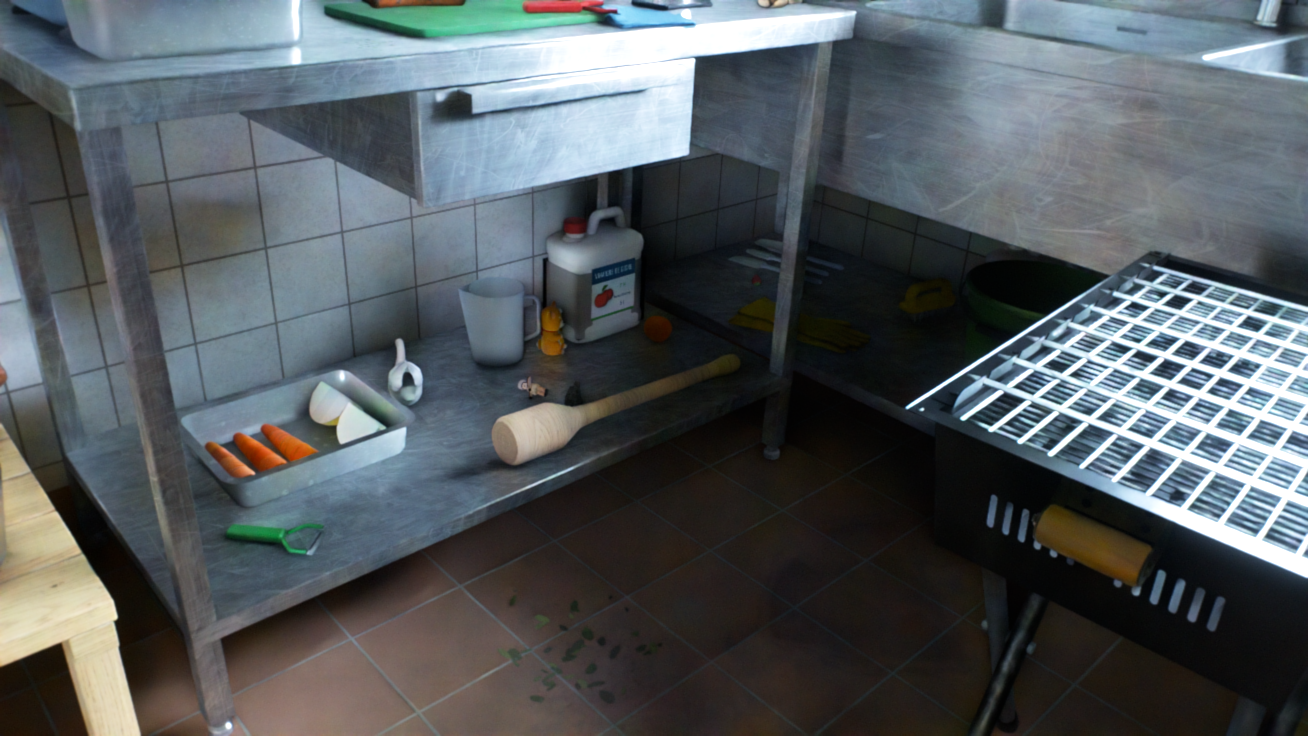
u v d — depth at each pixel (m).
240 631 1.573
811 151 1.807
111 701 1.250
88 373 1.688
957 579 1.771
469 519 1.552
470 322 1.967
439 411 1.820
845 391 2.007
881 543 1.856
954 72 1.623
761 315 2.233
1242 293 1.164
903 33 1.665
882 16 1.686
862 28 1.721
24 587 1.198
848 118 1.801
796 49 1.844
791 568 1.778
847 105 1.795
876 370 2.050
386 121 1.284
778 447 2.146
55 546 1.270
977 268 1.873
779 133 1.929
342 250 1.931
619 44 1.378
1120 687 1.550
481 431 1.764
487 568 1.740
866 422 2.261
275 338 1.901
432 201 1.271
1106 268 1.526
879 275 2.532
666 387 1.870
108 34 1.028
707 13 1.589
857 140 1.800
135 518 1.493
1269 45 1.575
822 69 1.745
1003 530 0.923
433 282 2.102
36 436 1.667
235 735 1.389
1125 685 1.554
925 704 1.501
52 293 1.605
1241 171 1.350
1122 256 1.503
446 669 1.521
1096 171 1.496
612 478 2.010
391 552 1.467
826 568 1.782
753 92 1.949
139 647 1.531
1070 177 1.529
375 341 2.057
